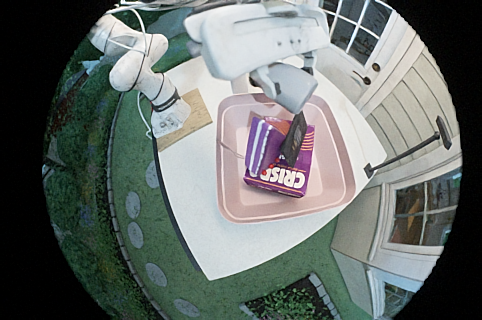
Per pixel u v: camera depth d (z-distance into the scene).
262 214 0.289
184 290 0.853
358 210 0.845
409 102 0.238
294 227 0.382
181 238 0.371
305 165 0.309
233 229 0.384
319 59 0.757
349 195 0.261
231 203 0.316
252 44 0.083
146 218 1.103
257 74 0.117
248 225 0.389
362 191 0.873
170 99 0.377
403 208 1.026
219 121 0.330
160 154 0.473
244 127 0.446
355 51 1.355
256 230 0.383
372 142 0.480
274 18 0.071
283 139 0.258
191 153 0.470
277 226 0.385
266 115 0.414
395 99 0.325
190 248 0.358
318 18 0.078
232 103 0.367
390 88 0.318
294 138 0.277
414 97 0.192
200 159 0.462
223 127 0.354
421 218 0.826
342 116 0.525
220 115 0.346
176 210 0.402
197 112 0.513
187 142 0.486
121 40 0.092
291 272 0.968
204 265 0.338
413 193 0.848
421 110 0.178
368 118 0.586
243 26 0.069
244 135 0.436
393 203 0.476
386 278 0.227
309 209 0.279
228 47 0.076
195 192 0.424
